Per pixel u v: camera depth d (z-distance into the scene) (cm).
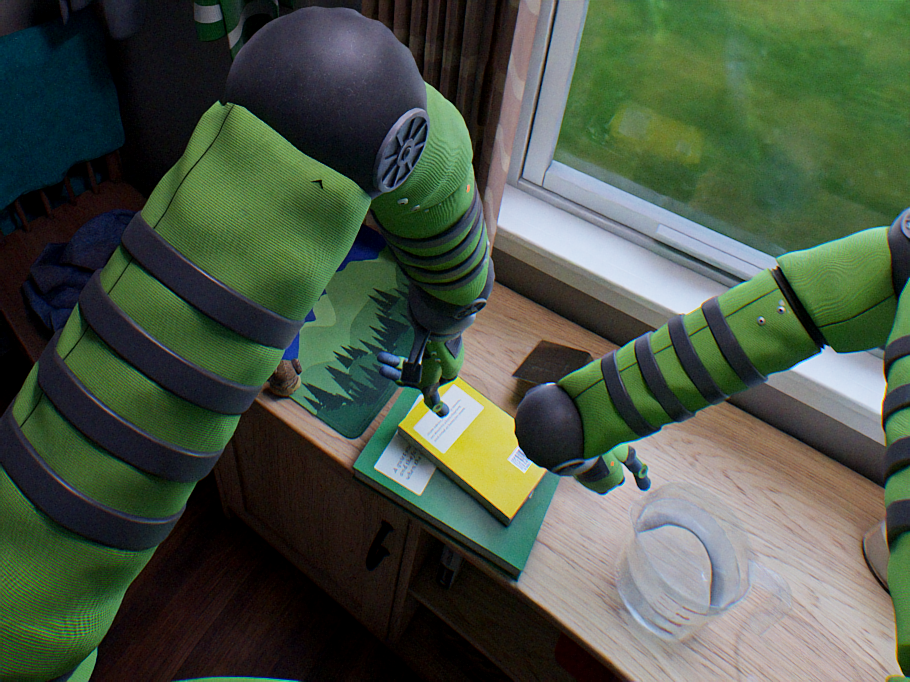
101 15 161.4
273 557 137.4
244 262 30.7
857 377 83.1
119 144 163.5
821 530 81.2
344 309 110.7
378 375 100.9
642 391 57.9
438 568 100.2
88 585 27.6
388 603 108.1
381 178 33.9
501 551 77.4
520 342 105.5
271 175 31.7
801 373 84.0
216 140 33.4
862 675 70.8
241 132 32.6
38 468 27.9
